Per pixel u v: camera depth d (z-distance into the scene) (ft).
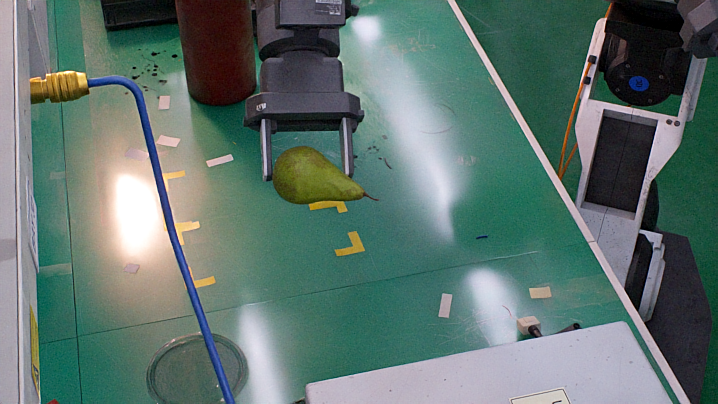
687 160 9.103
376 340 4.216
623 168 5.494
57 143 5.131
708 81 9.946
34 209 2.531
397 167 4.992
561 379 3.040
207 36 5.053
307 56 3.675
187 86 5.390
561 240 4.631
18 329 2.061
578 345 3.133
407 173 4.961
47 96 3.027
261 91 3.711
